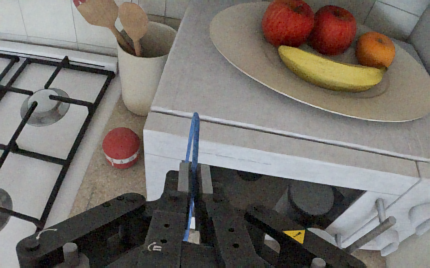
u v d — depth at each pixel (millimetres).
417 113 376
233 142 328
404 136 381
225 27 418
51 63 706
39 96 633
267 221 128
